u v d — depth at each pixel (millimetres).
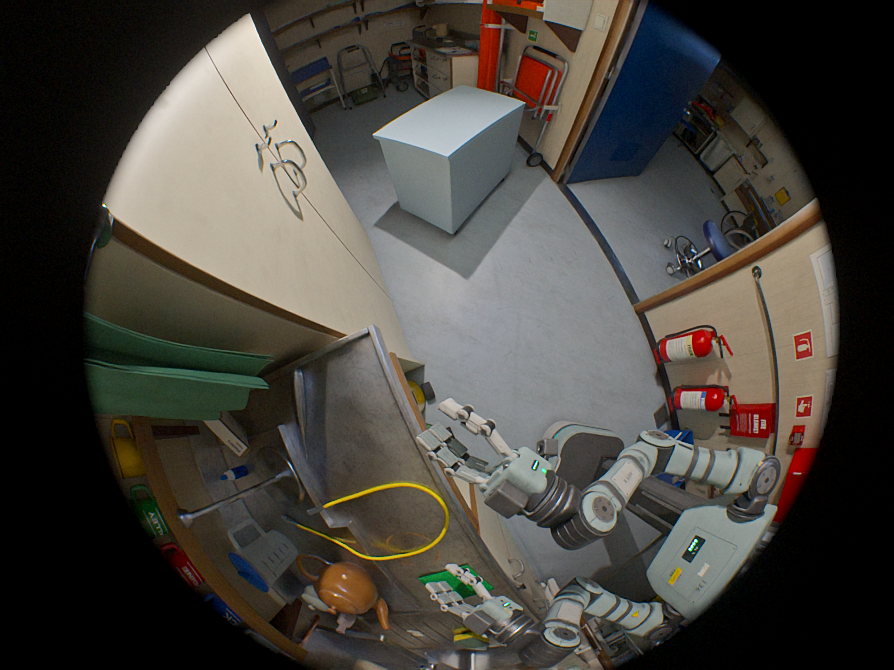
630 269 1410
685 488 978
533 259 1406
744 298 499
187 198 90
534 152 1454
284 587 192
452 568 244
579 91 784
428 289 1361
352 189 1530
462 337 1308
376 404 375
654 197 1590
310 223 440
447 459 257
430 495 343
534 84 957
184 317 136
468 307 1341
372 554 298
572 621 109
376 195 1510
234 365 209
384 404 376
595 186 1564
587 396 1240
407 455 358
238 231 183
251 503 308
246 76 115
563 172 1445
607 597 185
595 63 531
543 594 682
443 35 1067
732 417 591
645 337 1311
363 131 1711
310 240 419
